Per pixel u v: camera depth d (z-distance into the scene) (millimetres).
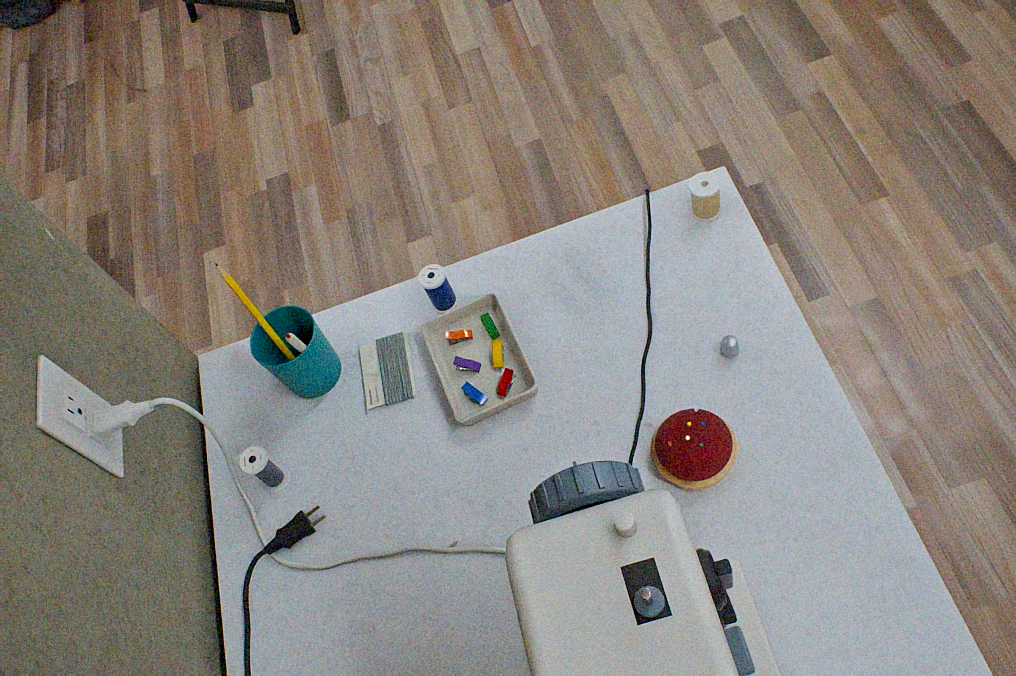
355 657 847
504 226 2004
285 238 2138
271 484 940
